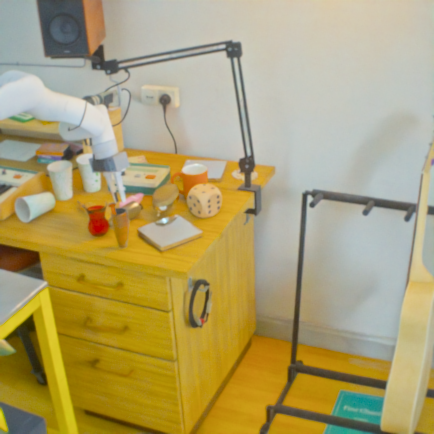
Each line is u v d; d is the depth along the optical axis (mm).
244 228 2616
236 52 2243
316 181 2599
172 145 2756
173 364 2228
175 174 2378
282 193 2672
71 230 2256
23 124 2614
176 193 2318
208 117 2647
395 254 2607
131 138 2810
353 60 2354
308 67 2423
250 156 2419
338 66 2382
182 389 2305
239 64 2264
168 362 2232
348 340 2830
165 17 2533
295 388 2694
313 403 2617
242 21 2436
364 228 2609
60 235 2231
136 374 2310
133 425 2529
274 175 2651
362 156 2491
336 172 2554
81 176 2465
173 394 2288
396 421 2182
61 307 2304
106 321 2254
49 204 2347
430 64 2262
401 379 2181
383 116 2400
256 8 2397
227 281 2536
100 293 2210
